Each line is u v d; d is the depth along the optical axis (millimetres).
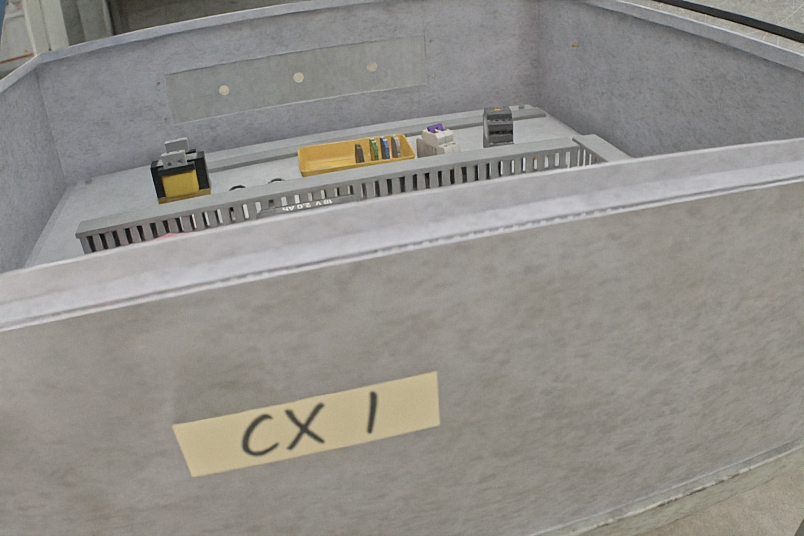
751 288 423
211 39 1227
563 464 463
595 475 482
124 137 1279
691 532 992
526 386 410
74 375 324
